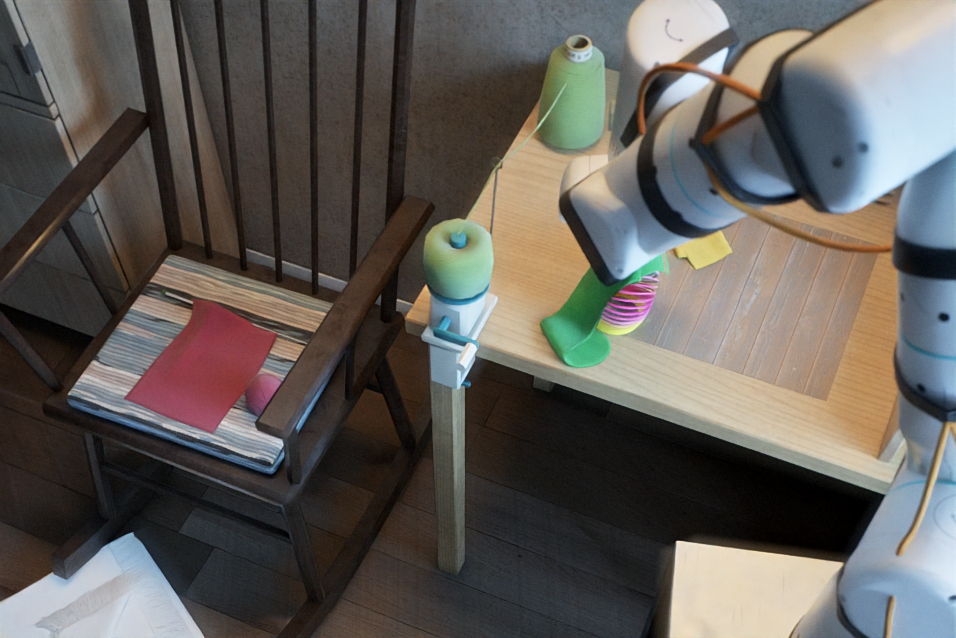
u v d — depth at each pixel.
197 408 1.650
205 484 2.145
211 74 1.970
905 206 0.672
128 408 1.652
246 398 1.601
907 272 0.680
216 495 2.131
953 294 0.672
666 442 2.185
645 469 2.154
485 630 1.984
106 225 1.897
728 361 1.334
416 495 2.128
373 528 2.042
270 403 1.409
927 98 0.559
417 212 1.577
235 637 1.980
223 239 2.294
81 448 2.189
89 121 1.754
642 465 2.158
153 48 1.594
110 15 1.707
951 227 0.643
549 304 1.382
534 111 1.561
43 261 2.060
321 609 1.923
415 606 2.009
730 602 1.251
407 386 2.260
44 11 1.572
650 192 0.822
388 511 2.095
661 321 1.366
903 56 0.552
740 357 1.336
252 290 1.768
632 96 0.968
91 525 1.985
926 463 0.829
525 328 1.363
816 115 0.580
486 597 2.017
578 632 1.980
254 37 1.851
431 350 1.360
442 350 1.350
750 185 0.713
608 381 1.321
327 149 2.008
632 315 1.371
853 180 0.585
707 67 0.919
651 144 0.810
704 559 1.280
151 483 1.845
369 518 2.043
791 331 1.356
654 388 1.315
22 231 1.564
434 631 1.983
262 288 1.770
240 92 1.978
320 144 2.005
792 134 0.609
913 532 0.794
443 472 1.720
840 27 0.574
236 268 1.832
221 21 1.507
